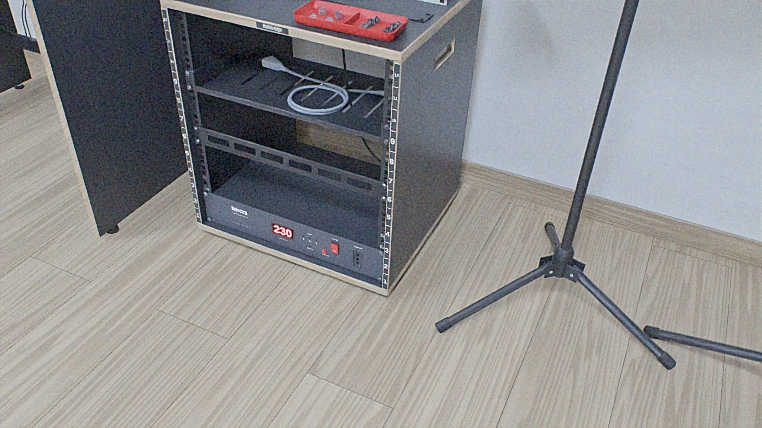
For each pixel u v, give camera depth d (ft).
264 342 4.564
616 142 5.358
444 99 4.709
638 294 5.074
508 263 5.307
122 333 4.583
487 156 5.963
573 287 5.111
